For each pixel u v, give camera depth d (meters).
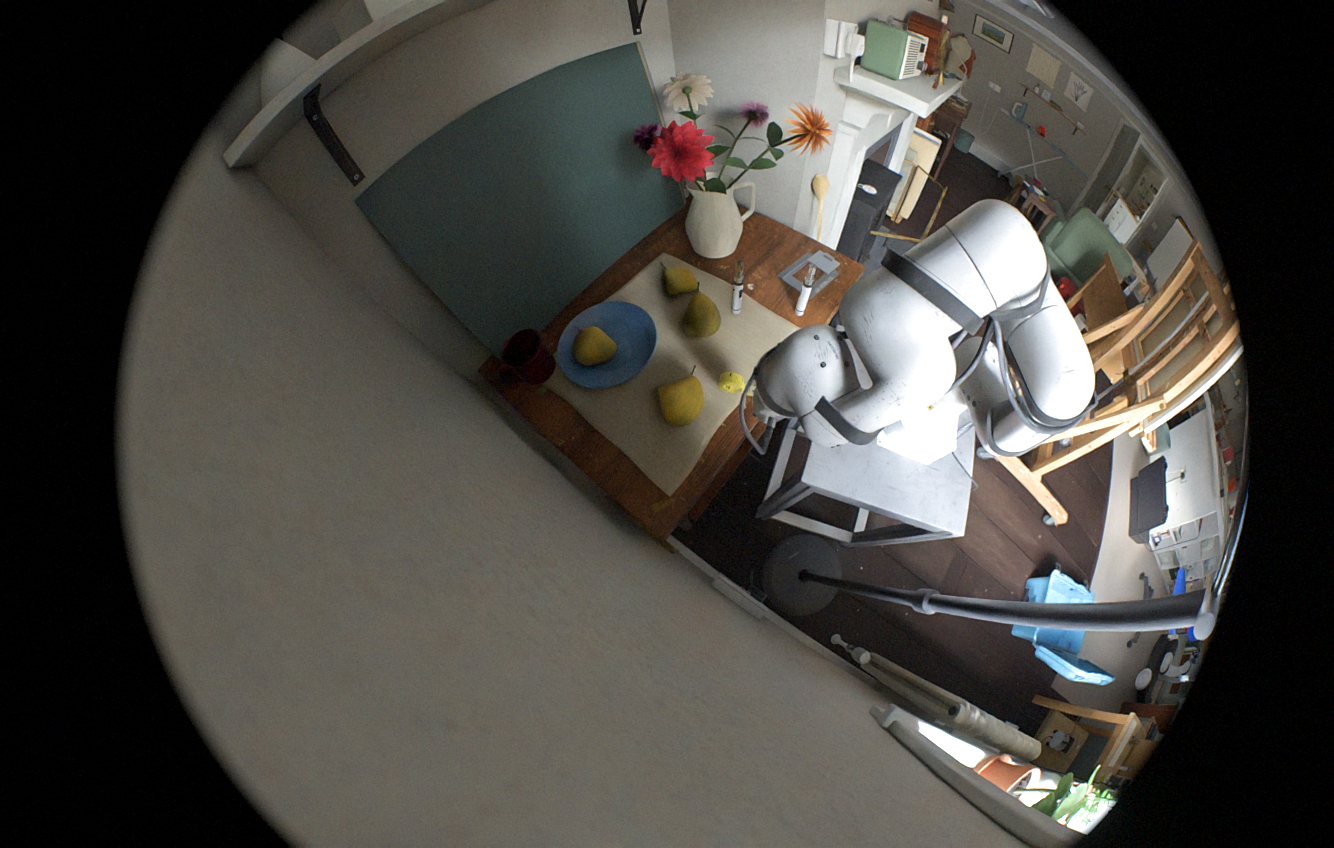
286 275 0.117
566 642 0.119
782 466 1.164
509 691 0.070
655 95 0.519
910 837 0.058
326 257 0.265
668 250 0.737
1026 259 0.140
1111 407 0.810
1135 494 0.882
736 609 0.659
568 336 0.637
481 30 0.199
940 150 2.170
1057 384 0.168
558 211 0.556
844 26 0.249
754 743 0.125
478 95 0.301
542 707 0.073
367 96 0.161
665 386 0.555
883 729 0.293
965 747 0.252
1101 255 0.842
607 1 0.269
